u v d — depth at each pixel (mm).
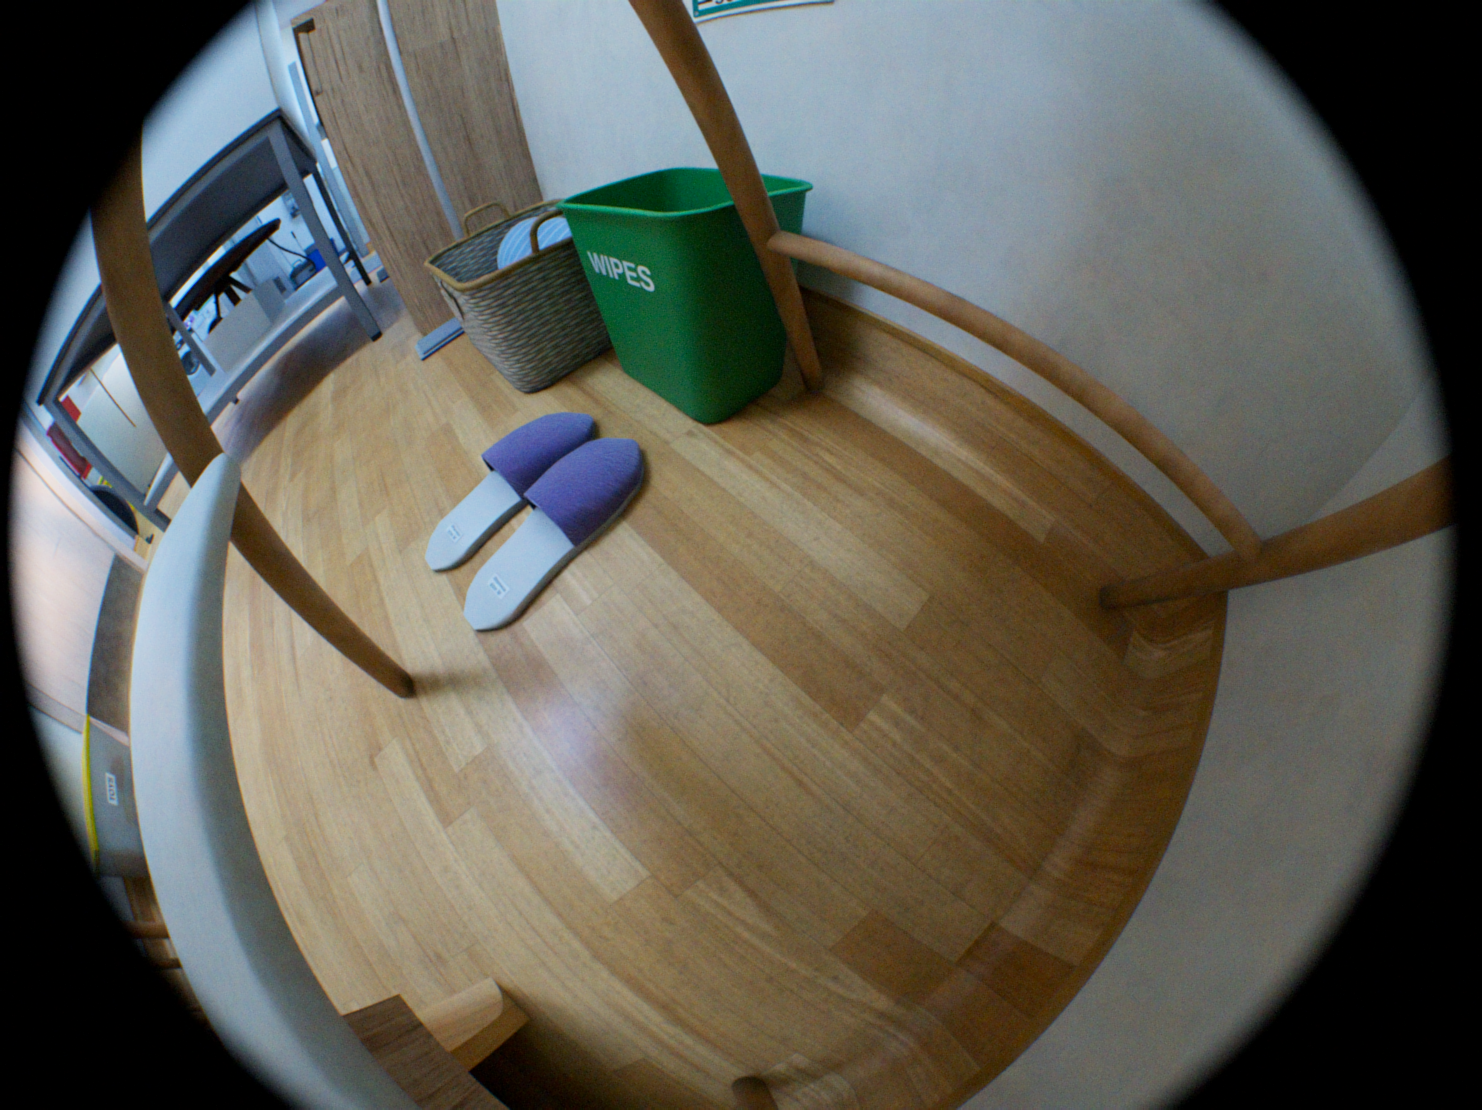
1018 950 163
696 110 159
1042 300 259
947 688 316
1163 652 279
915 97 190
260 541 129
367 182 376
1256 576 111
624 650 350
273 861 181
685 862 256
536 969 193
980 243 266
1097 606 337
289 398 747
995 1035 94
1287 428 109
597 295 425
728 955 211
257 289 553
